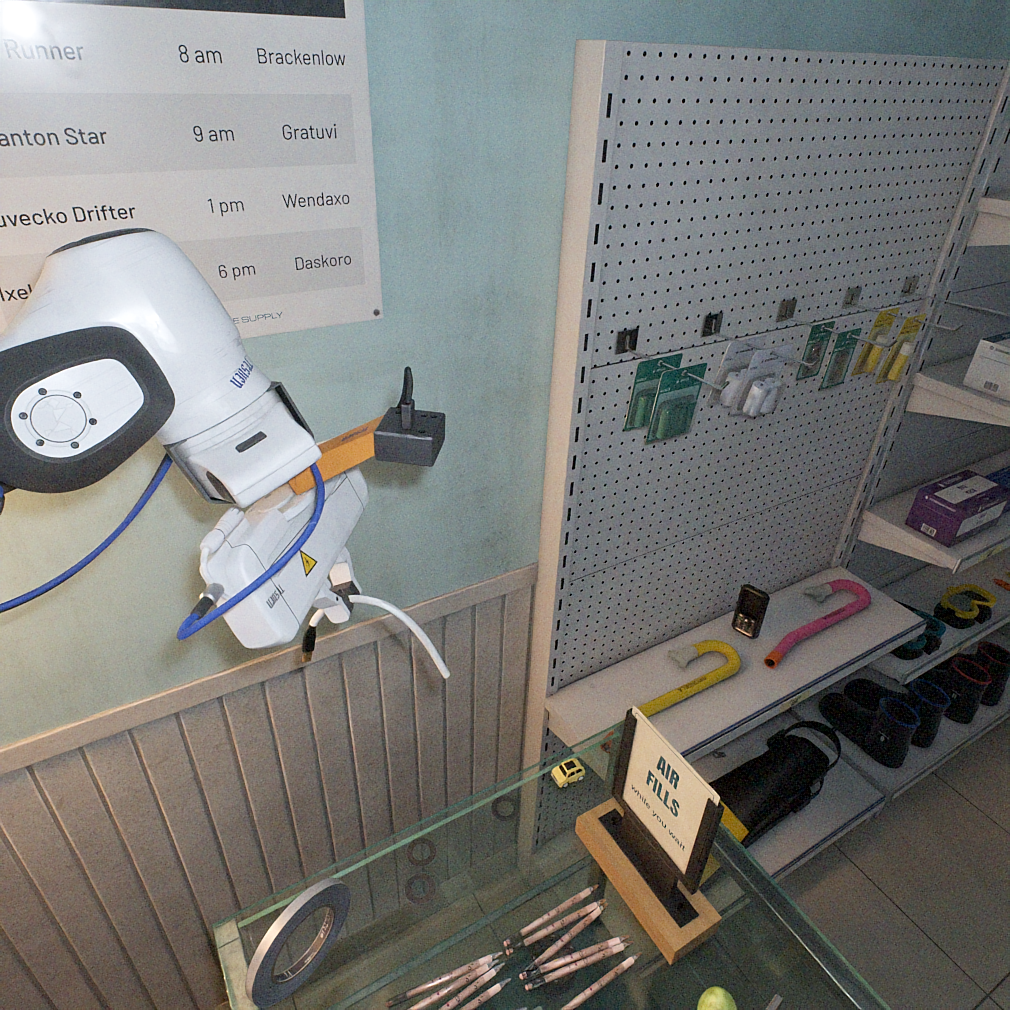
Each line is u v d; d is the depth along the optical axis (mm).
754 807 1725
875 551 1910
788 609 1661
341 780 1308
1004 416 1408
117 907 1171
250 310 815
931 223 1323
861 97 1077
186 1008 1402
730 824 1724
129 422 425
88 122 658
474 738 1463
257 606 470
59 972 1175
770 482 1471
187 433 469
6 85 617
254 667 1065
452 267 922
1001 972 1647
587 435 1126
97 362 412
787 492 1526
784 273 1180
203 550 457
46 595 856
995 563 2168
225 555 470
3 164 642
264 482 449
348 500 607
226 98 704
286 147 753
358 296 873
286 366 872
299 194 782
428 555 1147
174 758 1080
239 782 1177
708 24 942
